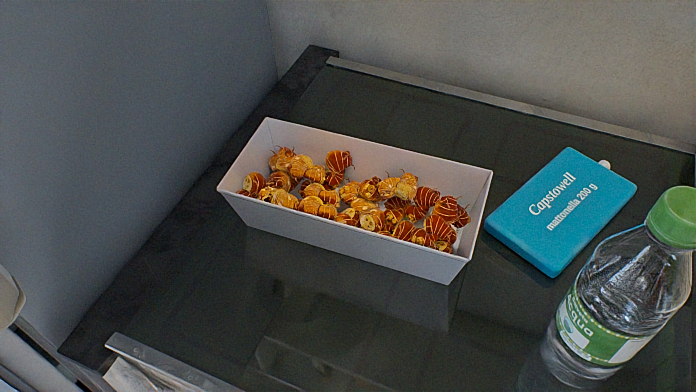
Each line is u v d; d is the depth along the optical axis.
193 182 0.665
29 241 0.455
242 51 0.680
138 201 0.575
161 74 0.549
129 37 0.492
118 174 0.533
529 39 0.681
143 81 0.527
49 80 0.426
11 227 0.434
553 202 0.555
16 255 0.447
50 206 0.465
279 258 0.576
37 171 0.441
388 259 0.513
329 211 0.521
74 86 0.451
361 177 0.581
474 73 0.752
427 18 0.719
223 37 0.632
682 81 0.637
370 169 0.569
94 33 0.454
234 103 0.700
